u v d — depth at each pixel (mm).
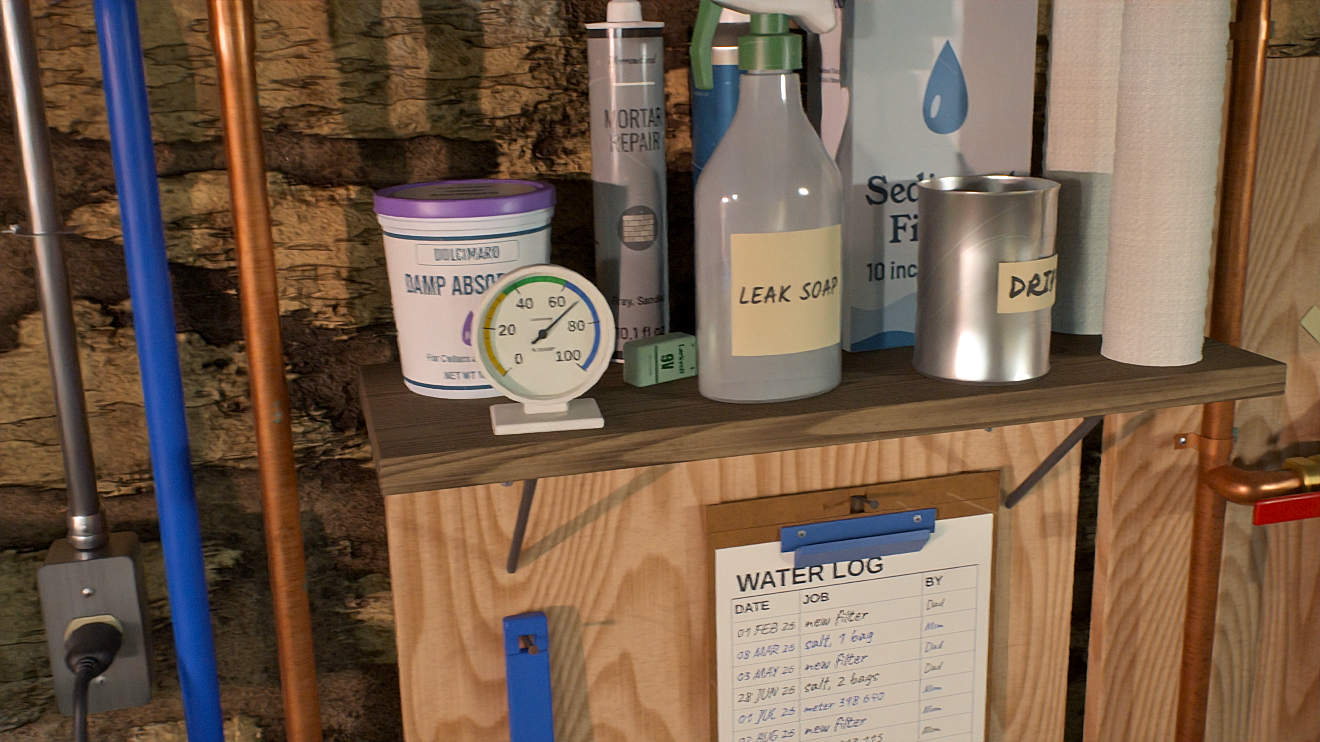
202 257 871
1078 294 907
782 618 954
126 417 880
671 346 811
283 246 883
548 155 921
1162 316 820
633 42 813
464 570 895
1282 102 983
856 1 820
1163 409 1020
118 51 722
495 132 904
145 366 768
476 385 786
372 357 934
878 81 838
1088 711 1087
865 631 976
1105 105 873
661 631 947
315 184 887
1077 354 860
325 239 889
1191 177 798
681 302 979
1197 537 993
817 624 964
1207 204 807
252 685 965
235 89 743
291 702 840
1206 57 780
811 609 959
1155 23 782
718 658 948
